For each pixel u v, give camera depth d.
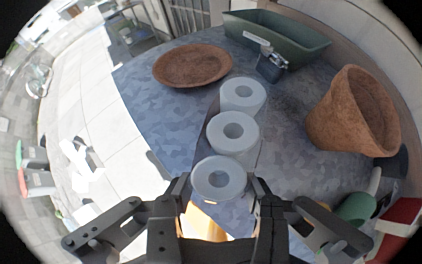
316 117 0.158
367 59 0.136
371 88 0.105
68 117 1.169
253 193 0.077
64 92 1.322
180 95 0.223
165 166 0.192
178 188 0.082
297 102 0.214
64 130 1.121
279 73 0.189
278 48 0.192
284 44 0.173
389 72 0.120
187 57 0.242
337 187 0.170
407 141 0.116
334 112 0.114
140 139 1.053
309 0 0.135
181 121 0.210
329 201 0.164
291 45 0.164
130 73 0.246
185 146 0.199
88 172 0.791
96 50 1.578
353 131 0.089
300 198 0.063
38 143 1.100
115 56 1.414
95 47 1.634
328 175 0.178
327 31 0.167
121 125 1.095
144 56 0.261
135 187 0.946
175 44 0.268
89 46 1.714
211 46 0.231
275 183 0.181
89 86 1.279
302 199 0.060
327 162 0.184
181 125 0.208
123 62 1.346
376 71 0.134
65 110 1.208
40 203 0.595
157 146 0.200
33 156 0.738
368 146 0.078
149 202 0.068
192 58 0.241
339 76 0.096
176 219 0.050
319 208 0.050
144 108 0.219
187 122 0.209
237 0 0.294
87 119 1.136
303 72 0.235
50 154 1.036
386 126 0.096
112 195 0.922
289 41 0.157
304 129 0.201
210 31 0.282
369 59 0.131
